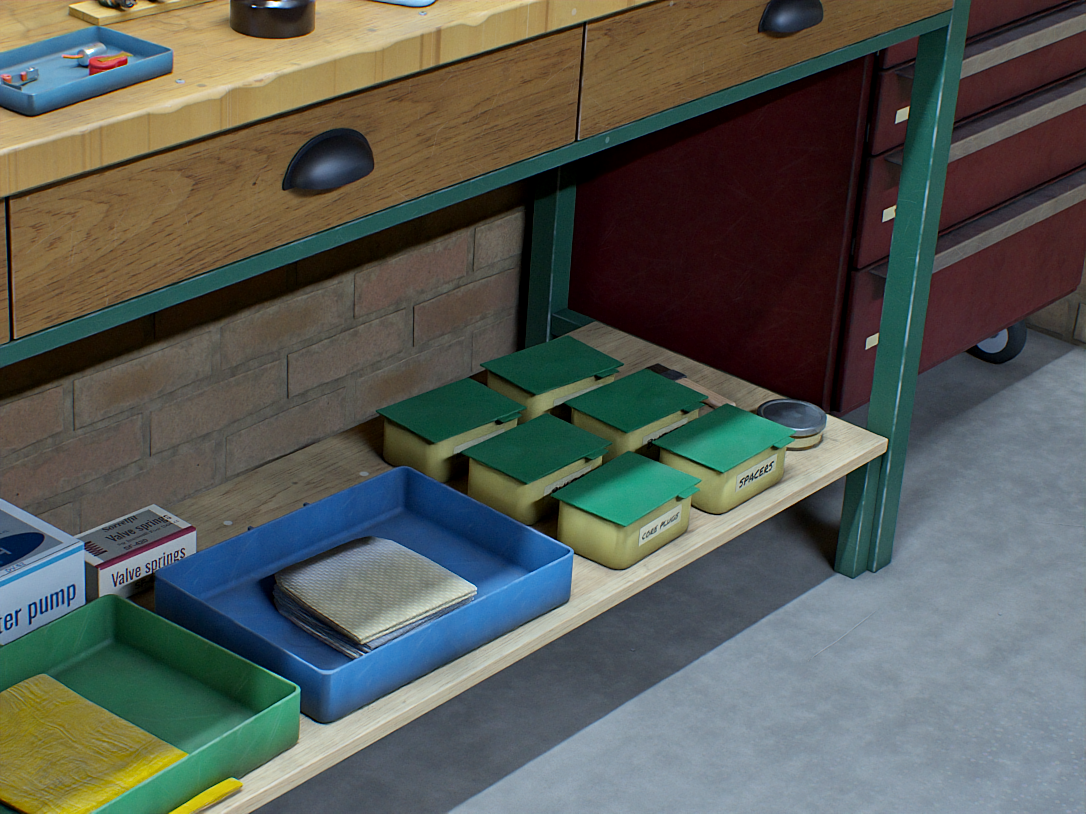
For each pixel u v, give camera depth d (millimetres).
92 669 2450
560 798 2637
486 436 2871
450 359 3316
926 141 2865
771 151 3109
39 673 2426
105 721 2363
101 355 2811
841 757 2740
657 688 2842
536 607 2588
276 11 1988
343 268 3084
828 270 3107
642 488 2738
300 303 3044
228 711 2399
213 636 2473
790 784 2688
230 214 1996
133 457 2907
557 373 2987
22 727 2344
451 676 2489
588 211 3339
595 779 2673
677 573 3080
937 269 3189
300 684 2398
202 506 2769
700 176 3195
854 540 3074
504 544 2681
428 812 2600
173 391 2924
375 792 2626
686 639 2942
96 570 2540
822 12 2536
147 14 2030
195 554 2555
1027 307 3512
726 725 2783
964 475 3367
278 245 2052
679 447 2832
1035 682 2905
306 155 2034
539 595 2585
